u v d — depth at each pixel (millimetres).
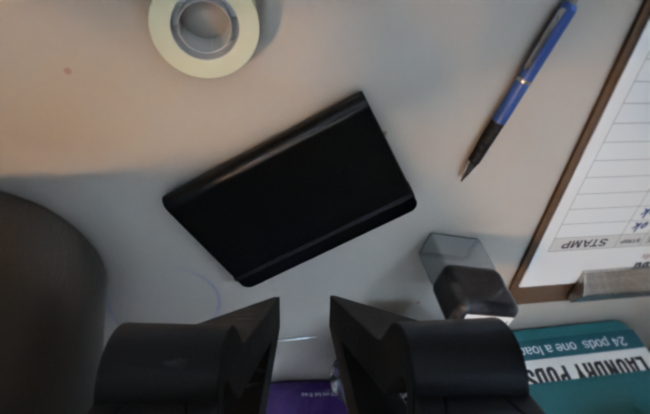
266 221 353
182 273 394
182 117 309
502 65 322
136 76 288
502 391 83
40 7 257
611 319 541
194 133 317
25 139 301
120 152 317
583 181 393
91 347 298
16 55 270
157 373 80
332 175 337
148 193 341
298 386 507
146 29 272
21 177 317
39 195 328
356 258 415
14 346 241
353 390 126
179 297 410
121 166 324
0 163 309
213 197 333
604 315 534
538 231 425
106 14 264
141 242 367
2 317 248
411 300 463
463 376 83
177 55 265
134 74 287
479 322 90
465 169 365
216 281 405
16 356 238
